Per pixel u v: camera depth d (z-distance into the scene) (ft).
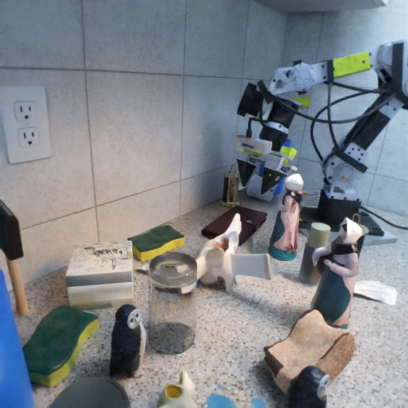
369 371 1.365
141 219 2.400
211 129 2.787
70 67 1.648
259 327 1.583
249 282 1.923
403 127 2.941
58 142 1.716
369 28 2.886
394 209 3.184
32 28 1.446
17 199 1.623
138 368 1.318
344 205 2.526
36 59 1.501
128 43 1.884
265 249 2.307
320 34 3.160
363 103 3.098
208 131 2.760
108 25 1.747
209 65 2.526
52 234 1.843
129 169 2.168
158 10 1.984
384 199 3.218
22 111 1.502
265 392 1.250
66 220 1.891
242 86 2.985
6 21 1.361
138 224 2.390
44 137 1.629
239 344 1.474
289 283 1.941
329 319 1.502
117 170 2.089
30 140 1.572
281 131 2.385
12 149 1.517
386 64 2.117
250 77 3.050
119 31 1.813
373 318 1.688
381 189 3.210
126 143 2.086
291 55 3.396
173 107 2.338
